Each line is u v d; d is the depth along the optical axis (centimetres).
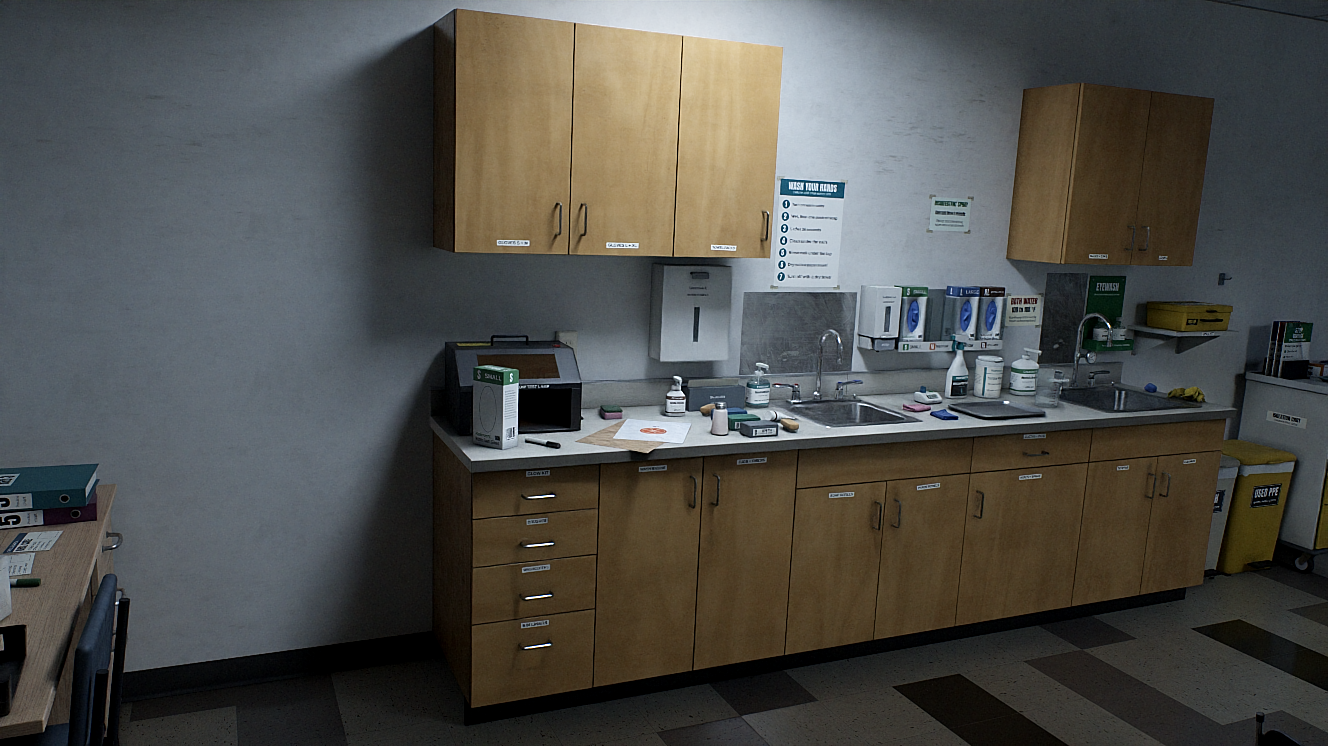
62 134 287.9
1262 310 513.7
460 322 345.0
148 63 293.5
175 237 304.6
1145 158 416.9
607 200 324.1
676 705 335.4
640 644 328.4
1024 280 445.0
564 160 315.9
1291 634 415.8
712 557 333.7
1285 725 339.5
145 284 303.5
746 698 342.2
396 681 343.4
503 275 348.2
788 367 402.6
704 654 339.4
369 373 335.6
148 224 301.0
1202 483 428.4
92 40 286.8
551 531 308.1
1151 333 470.7
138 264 301.8
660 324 364.6
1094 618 423.7
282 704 324.9
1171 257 433.6
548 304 356.8
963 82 412.6
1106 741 324.2
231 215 309.8
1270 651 398.3
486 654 306.6
